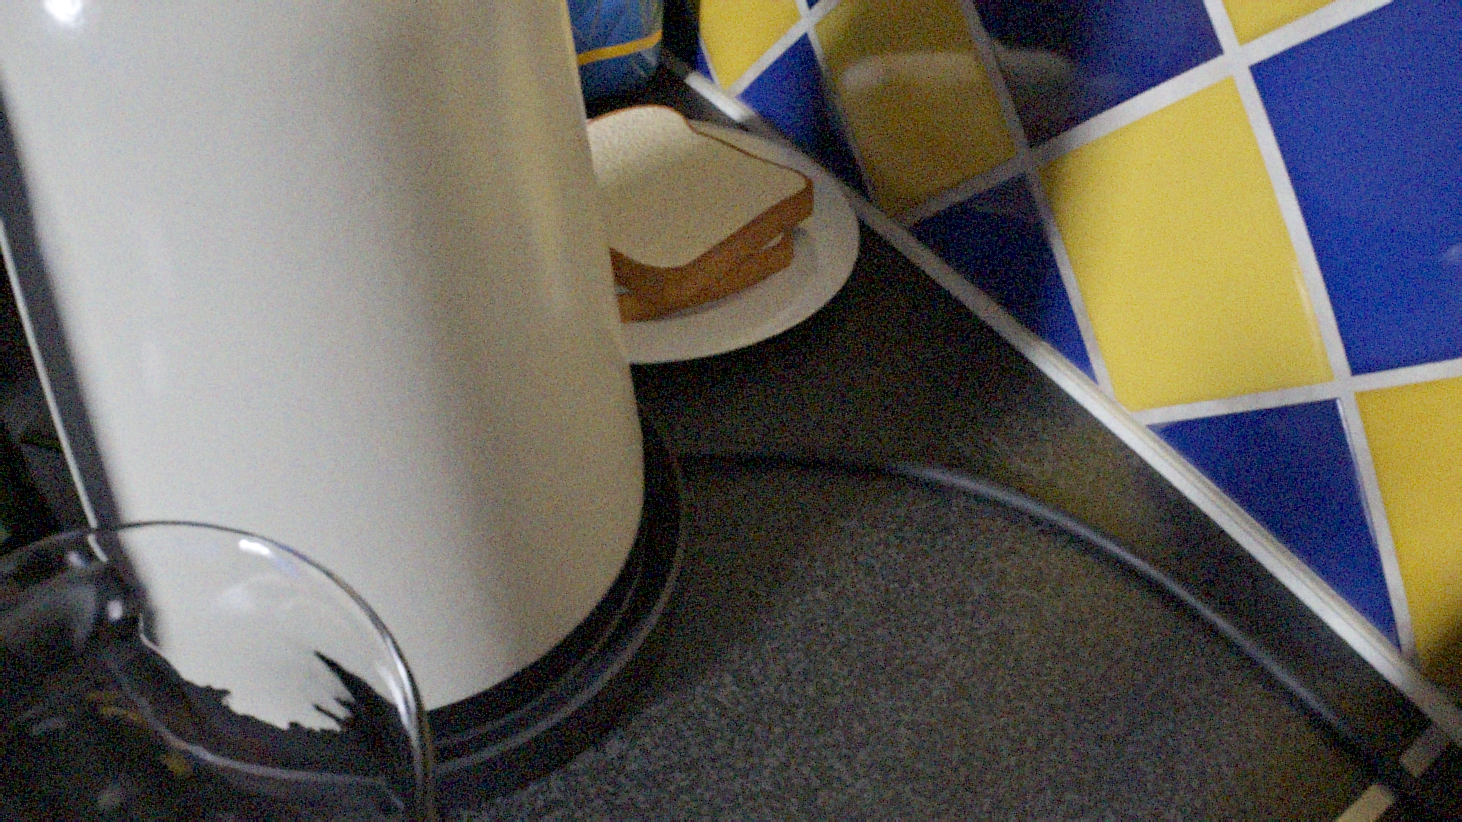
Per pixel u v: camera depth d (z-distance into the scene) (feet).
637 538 0.939
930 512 1.123
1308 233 0.929
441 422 0.663
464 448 0.685
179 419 0.600
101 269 0.542
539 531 0.773
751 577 1.047
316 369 0.598
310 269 0.563
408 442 0.655
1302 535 1.043
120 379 0.588
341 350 0.598
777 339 1.335
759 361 1.300
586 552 0.835
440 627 0.749
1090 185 1.162
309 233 0.552
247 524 0.650
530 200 0.655
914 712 0.936
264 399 0.598
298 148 0.524
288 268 0.557
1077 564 1.075
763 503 1.123
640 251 1.279
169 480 0.631
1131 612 1.028
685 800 0.861
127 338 0.568
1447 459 0.860
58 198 0.520
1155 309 1.137
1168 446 1.185
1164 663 0.981
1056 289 1.271
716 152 1.482
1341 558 1.004
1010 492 1.121
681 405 1.234
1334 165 0.877
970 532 1.104
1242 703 0.945
